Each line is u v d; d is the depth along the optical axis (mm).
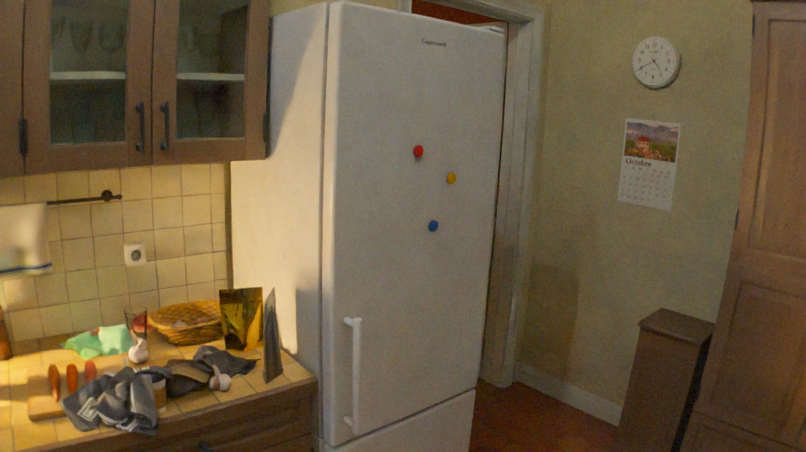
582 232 2745
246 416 1259
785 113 1528
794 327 1555
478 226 1600
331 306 1294
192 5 1406
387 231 1364
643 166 2428
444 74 1391
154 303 1624
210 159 1334
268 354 1301
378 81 1254
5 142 977
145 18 1142
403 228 1398
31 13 956
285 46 1346
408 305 1466
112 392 1065
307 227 1339
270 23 1404
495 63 1516
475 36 1441
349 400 1387
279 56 1376
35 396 1039
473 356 1714
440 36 1356
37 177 1308
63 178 1362
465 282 1610
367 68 1226
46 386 1092
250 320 1486
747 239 1688
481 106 1510
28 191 1296
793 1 1435
